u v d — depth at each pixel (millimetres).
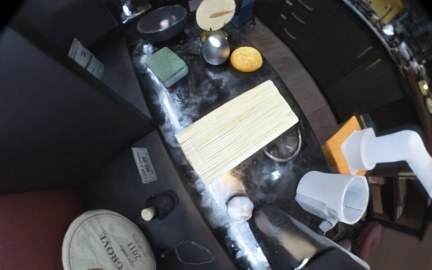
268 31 1174
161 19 286
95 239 143
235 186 293
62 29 114
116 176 265
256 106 295
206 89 304
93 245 134
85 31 181
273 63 1143
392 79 386
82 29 168
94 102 114
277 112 294
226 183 293
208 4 194
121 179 265
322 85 1040
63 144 123
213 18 237
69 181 208
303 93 1131
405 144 166
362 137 332
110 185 263
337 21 493
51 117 78
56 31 102
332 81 907
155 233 260
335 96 966
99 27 204
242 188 293
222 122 292
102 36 240
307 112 1120
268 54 1148
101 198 260
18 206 66
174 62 274
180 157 294
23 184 84
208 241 262
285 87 310
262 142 290
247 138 291
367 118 1078
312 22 680
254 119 294
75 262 93
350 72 696
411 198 598
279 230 172
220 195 291
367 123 1104
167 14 277
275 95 296
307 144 302
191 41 313
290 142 302
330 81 928
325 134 1113
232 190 293
